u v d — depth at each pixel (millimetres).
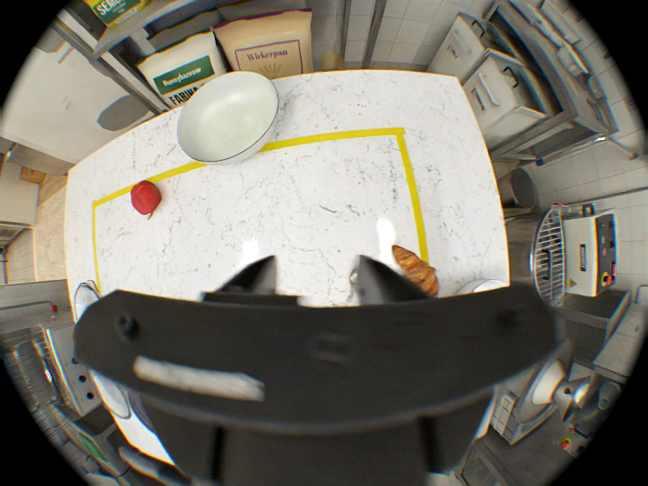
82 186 459
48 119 442
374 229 449
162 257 445
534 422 586
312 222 450
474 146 461
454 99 470
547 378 454
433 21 763
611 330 265
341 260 445
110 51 430
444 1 591
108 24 253
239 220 450
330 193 453
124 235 449
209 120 444
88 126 738
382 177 455
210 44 577
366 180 455
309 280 443
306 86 469
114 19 251
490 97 654
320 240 448
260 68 736
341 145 459
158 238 448
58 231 1228
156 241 448
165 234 449
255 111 447
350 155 458
